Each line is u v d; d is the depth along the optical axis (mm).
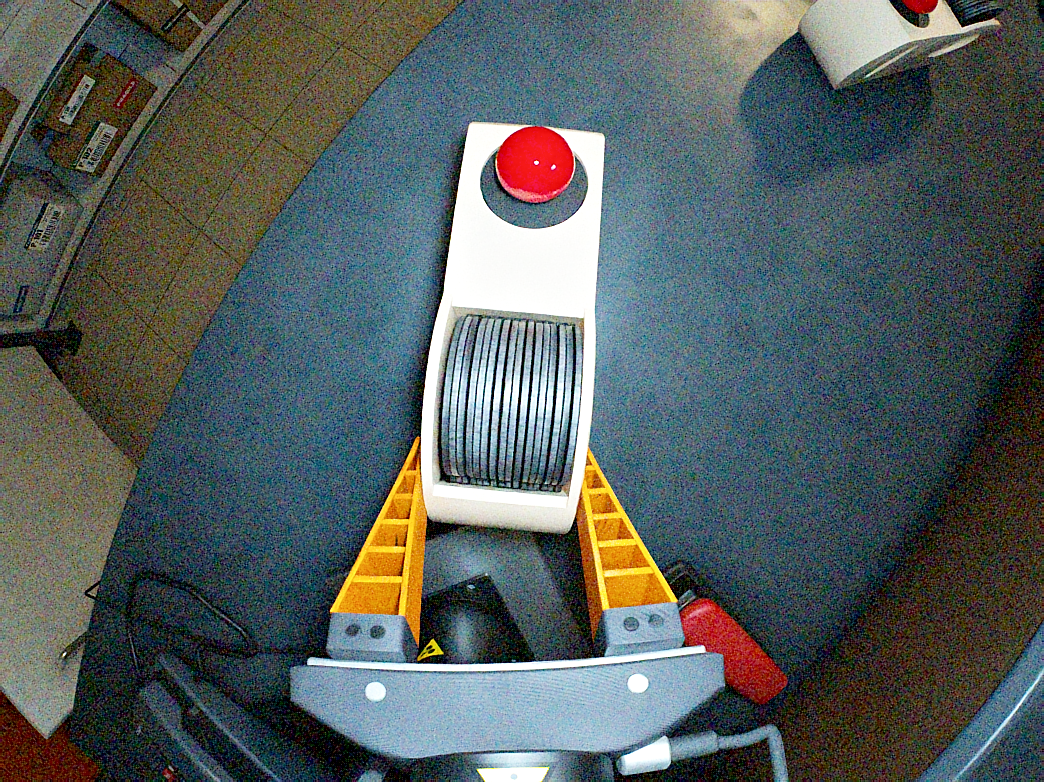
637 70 305
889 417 349
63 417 865
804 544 360
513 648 342
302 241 311
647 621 140
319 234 311
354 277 317
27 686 378
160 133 1034
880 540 365
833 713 326
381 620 137
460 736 110
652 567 155
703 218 322
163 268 1106
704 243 324
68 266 967
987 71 307
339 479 335
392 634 134
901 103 312
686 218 321
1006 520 285
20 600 472
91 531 722
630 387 335
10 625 423
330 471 334
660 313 330
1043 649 137
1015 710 132
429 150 307
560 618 346
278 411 326
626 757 114
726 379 338
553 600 343
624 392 336
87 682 355
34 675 403
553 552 349
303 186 306
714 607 302
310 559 342
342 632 133
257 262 311
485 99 304
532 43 299
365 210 311
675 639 136
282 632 350
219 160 1076
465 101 303
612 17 297
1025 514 269
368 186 309
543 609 344
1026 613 222
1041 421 292
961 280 336
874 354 341
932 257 332
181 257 1106
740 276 328
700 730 383
